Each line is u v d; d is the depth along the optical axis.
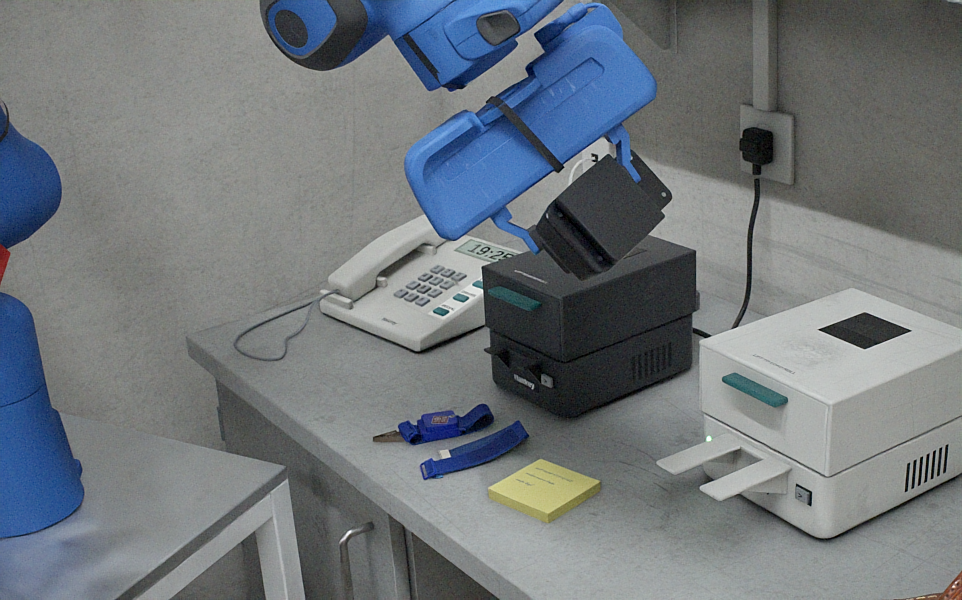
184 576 1.340
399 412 1.472
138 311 1.965
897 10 1.362
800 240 1.574
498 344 1.459
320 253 2.114
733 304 1.695
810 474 1.151
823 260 1.550
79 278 1.898
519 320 1.430
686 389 1.479
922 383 1.170
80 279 1.900
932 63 1.343
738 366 1.201
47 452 1.376
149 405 2.017
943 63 1.331
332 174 2.087
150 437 1.558
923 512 1.206
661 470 1.316
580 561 1.175
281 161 2.031
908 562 1.133
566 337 1.379
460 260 1.741
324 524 1.566
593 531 1.220
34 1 1.751
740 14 1.557
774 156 1.561
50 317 1.889
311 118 2.039
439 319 1.627
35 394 1.355
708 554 1.171
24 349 1.334
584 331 1.393
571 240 0.977
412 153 0.998
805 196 1.548
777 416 1.171
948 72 1.329
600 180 1.002
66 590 1.262
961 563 1.123
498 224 1.019
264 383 1.563
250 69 1.959
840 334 1.232
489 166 1.003
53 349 1.905
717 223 1.690
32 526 1.365
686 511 1.241
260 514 1.445
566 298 1.365
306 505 1.598
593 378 1.419
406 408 1.480
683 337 1.490
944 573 1.112
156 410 2.026
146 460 1.505
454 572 1.469
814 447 1.138
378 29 0.998
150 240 1.945
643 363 1.461
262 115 1.991
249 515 1.428
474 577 1.211
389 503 1.322
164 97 1.896
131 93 1.866
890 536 1.173
